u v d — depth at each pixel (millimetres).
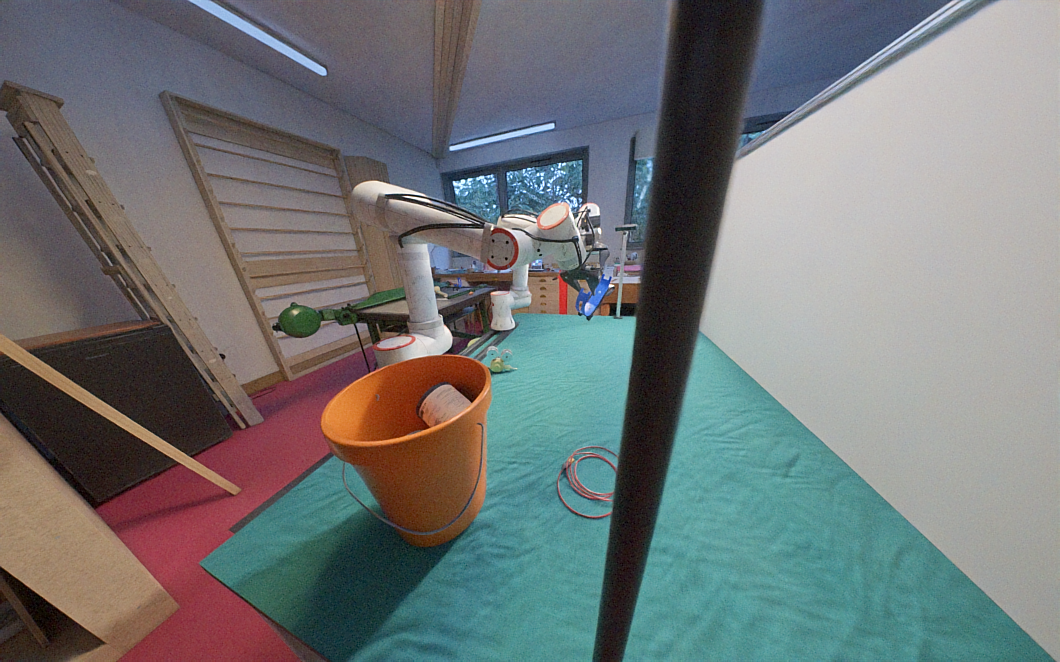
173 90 1733
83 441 1161
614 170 3632
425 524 375
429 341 768
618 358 1063
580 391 837
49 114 1058
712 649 289
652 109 3188
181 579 927
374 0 1296
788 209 732
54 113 1069
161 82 1680
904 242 436
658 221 59
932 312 392
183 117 1778
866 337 493
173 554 1012
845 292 543
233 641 767
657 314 65
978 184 345
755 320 863
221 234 1996
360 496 506
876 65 486
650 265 64
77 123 1410
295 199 2504
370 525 449
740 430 627
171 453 1063
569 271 637
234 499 1250
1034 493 282
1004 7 319
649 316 67
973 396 340
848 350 529
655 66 2111
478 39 1552
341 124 2865
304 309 1514
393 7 1328
